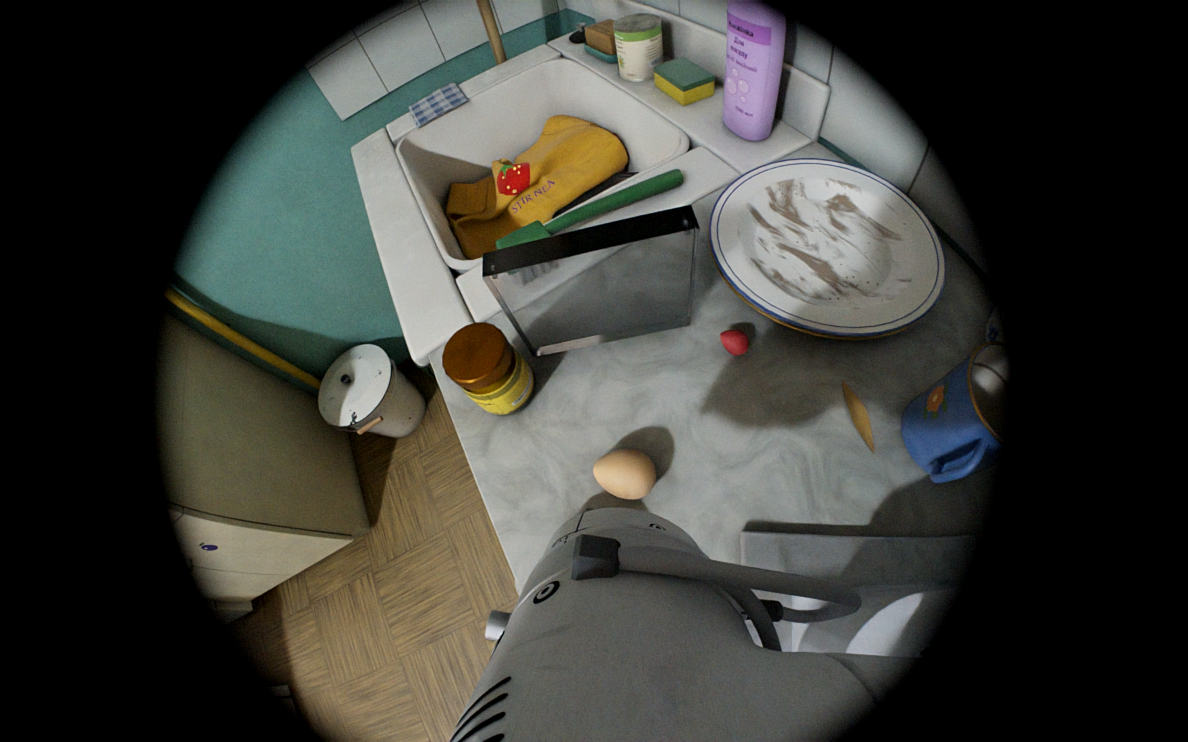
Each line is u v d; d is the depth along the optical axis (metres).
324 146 0.774
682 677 0.061
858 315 0.310
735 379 0.341
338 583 1.217
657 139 0.545
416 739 0.976
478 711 0.059
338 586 1.213
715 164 0.451
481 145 0.729
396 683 1.053
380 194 0.579
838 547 0.262
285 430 1.116
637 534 0.116
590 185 0.630
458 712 0.992
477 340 0.315
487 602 1.104
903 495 0.274
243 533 0.817
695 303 0.381
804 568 0.262
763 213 0.391
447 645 1.075
